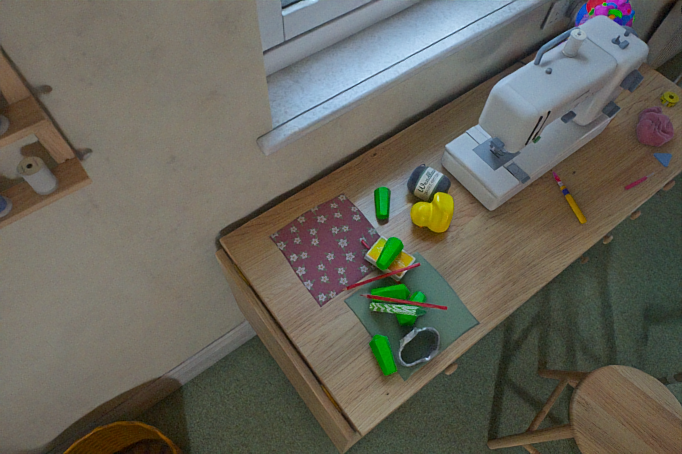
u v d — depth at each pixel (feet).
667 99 4.343
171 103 2.429
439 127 4.126
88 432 4.721
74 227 2.639
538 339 5.807
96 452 4.608
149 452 5.011
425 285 3.424
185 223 3.257
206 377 5.414
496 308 3.369
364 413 2.998
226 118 2.758
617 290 6.164
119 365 4.184
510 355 5.698
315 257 3.487
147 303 3.714
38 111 1.860
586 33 3.403
